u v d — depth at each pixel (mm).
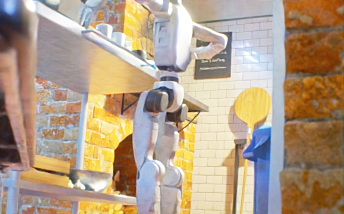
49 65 2617
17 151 1072
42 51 2393
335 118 904
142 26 4096
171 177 2457
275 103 1075
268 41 4759
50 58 2496
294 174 906
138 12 4064
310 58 940
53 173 2271
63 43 2264
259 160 3170
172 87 2404
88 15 2269
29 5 316
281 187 914
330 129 899
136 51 2729
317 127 908
